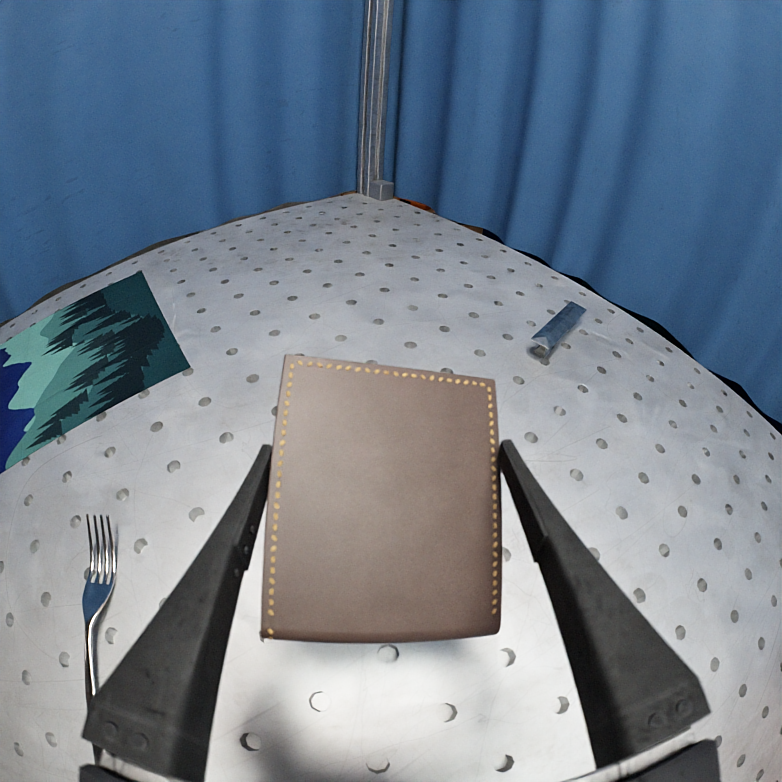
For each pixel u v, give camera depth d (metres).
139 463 0.272
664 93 0.279
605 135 0.386
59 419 0.293
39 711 0.112
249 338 0.389
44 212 0.391
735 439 0.324
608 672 0.064
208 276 0.485
